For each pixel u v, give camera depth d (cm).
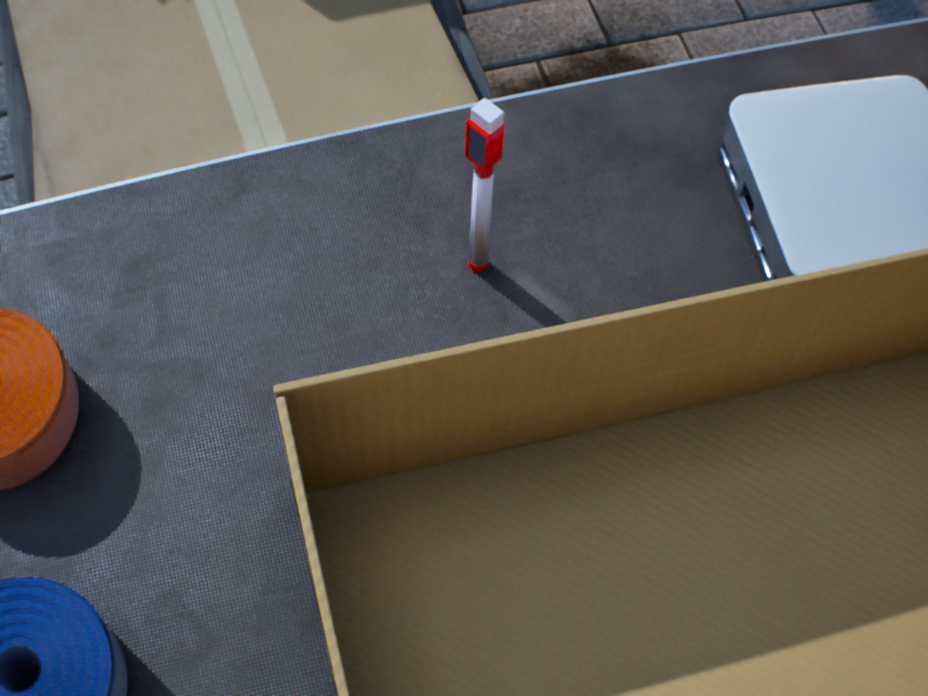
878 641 61.3
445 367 56.5
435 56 159.0
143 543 63.1
